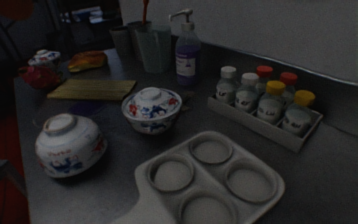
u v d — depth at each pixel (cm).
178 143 38.0
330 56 35.4
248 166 31.3
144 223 24.4
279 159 33.2
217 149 35.7
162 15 71.3
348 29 32.3
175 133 40.5
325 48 35.5
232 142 35.3
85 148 30.3
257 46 47.3
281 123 37.2
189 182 28.6
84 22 267.1
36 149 29.6
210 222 25.2
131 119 34.8
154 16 75.4
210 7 53.3
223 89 42.1
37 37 362.9
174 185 30.1
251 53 48.2
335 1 32.3
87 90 58.0
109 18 256.2
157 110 34.7
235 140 37.7
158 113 34.5
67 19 294.8
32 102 55.8
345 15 32.0
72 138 29.7
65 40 257.0
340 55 34.2
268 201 25.6
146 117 34.3
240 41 50.4
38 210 27.8
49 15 305.9
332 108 37.5
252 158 32.0
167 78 63.0
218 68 58.3
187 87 57.0
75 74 70.8
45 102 55.2
